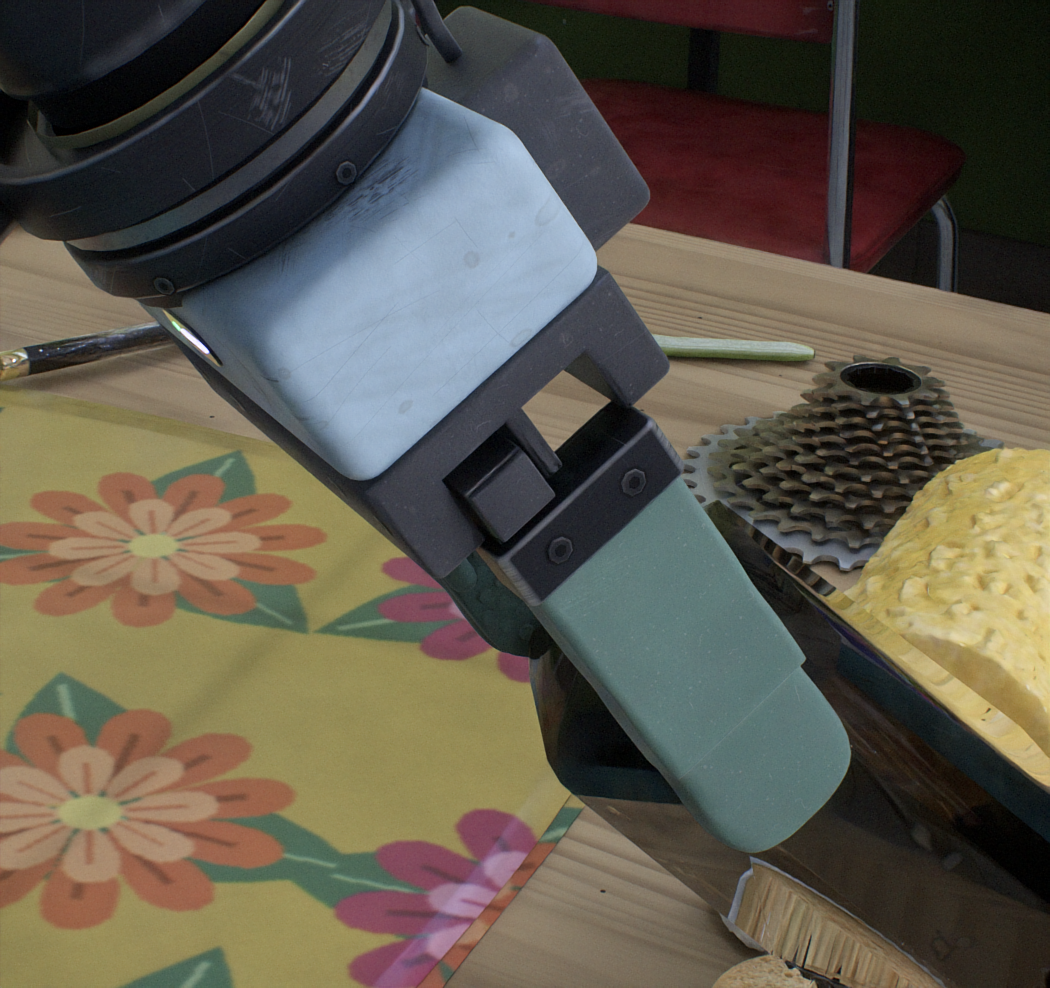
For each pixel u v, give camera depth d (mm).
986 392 1018
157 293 385
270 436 438
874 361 928
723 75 3327
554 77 405
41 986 639
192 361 457
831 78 1963
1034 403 1010
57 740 748
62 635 805
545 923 680
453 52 412
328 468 396
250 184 372
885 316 1088
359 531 879
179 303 390
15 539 864
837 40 1942
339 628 816
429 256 369
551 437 963
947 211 2352
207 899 678
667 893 695
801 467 906
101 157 364
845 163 1991
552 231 377
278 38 362
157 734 753
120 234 379
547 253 377
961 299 1110
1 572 842
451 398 378
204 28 370
